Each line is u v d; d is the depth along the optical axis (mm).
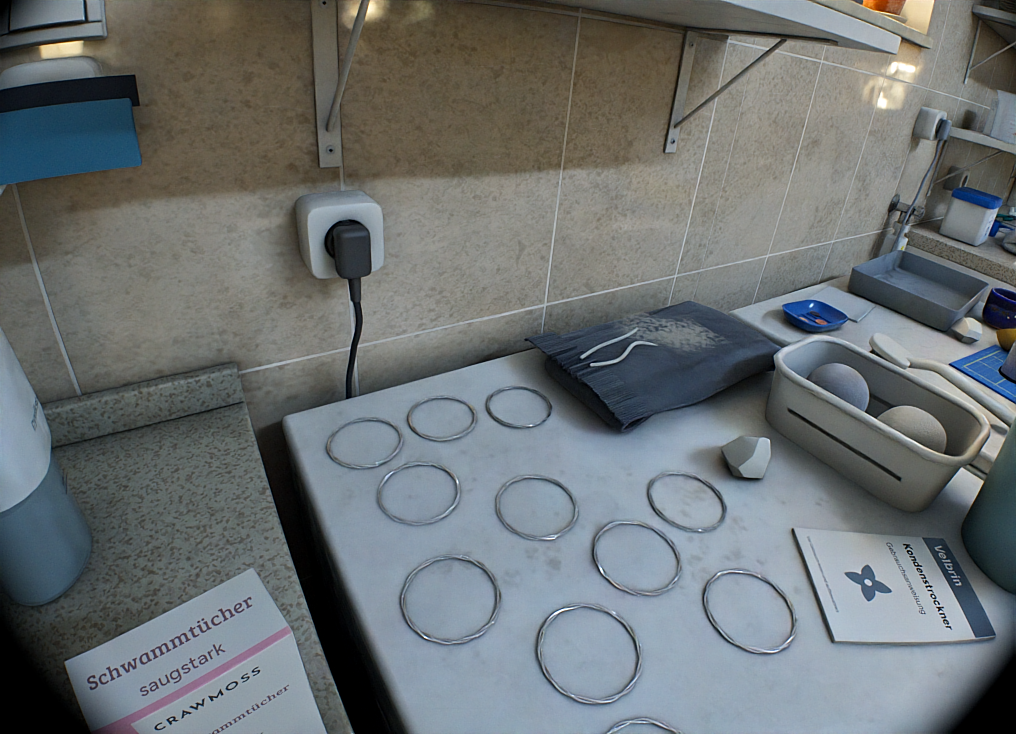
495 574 373
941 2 928
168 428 450
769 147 801
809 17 391
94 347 411
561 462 481
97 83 297
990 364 704
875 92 916
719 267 870
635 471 479
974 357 719
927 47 929
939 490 430
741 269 911
